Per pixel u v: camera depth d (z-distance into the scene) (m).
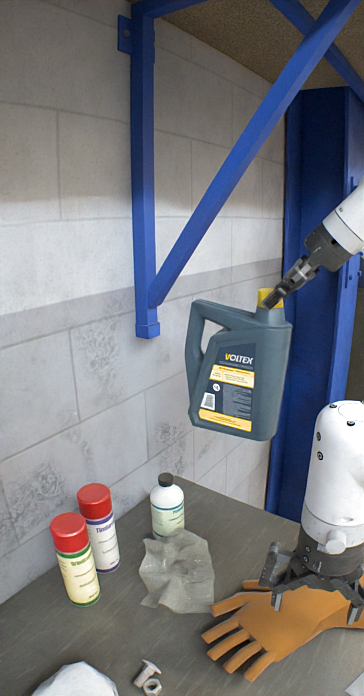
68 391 0.770
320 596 0.657
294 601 0.655
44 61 0.569
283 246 1.488
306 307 1.610
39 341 0.694
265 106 0.602
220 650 0.572
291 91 0.579
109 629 0.648
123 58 0.701
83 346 0.783
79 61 0.623
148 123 0.755
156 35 0.755
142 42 0.687
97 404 0.842
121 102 0.728
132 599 0.719
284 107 0.604
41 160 0.619
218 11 0.715
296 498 1.883
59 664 0.568
